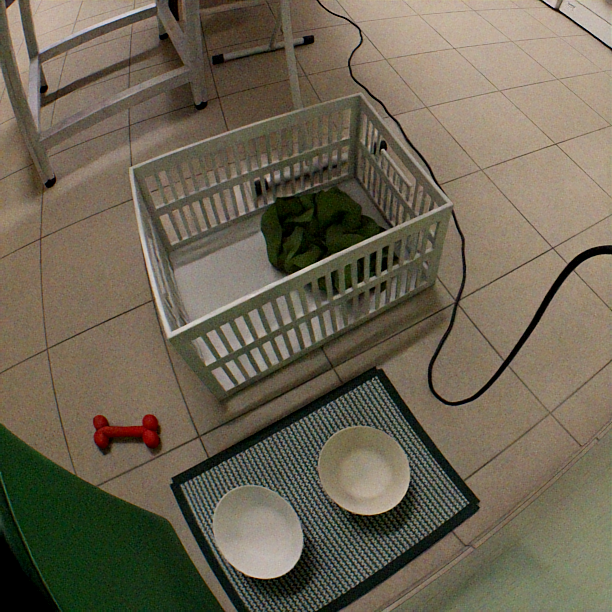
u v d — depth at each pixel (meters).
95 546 0.139
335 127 1.109
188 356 0.436
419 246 0.966
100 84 0.800
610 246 0.338
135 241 0.631
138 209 0.470
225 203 0.734
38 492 0.098
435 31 1.670
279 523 0.455
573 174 1.352
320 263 0.576
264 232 0.757
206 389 0.547
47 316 0.409
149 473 0.390
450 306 0.893
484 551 0.449
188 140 0.859
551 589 0.184
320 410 0.629
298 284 0.558
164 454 0.429
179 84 0.829
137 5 1.087
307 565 0.435
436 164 1.164
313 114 0.794
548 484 0.640
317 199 0.822
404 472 0.578
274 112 1.051
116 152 0.719
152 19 1.076
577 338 0.956
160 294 0.428
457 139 1.266
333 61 1.303
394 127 1.200
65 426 0.325
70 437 0.321
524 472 0.702
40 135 0.488
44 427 0.288
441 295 0.903
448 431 0.707
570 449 0.766
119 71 0.867
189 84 0.974
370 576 0.467
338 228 0.851
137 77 0.891
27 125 0.431
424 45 1.566
